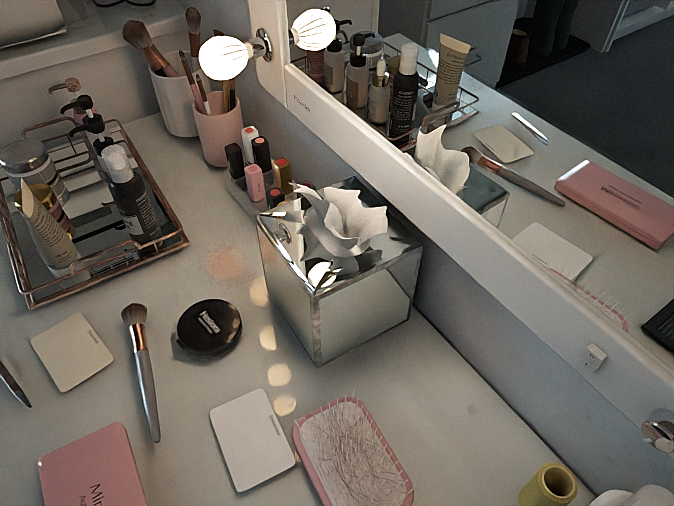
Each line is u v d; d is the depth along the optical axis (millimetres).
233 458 485
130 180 575
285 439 497
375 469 461
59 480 457
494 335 505
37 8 726
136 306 582
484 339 523
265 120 773
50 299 601
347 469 461
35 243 569
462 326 549
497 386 541
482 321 512
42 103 800
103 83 834
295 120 682
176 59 808
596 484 470
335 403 510
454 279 522
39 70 768
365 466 447
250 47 573
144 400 512
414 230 547
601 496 338
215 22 773
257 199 679
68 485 454
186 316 574
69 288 611
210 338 555
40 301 598
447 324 574
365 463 465
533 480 425
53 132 838
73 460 468
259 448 491
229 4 700
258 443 494
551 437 498
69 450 475
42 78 777
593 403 426
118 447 476
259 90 742
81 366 550
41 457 472
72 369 548
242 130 682
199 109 739
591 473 469
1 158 700
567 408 458
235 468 479
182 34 857
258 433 501
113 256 614
